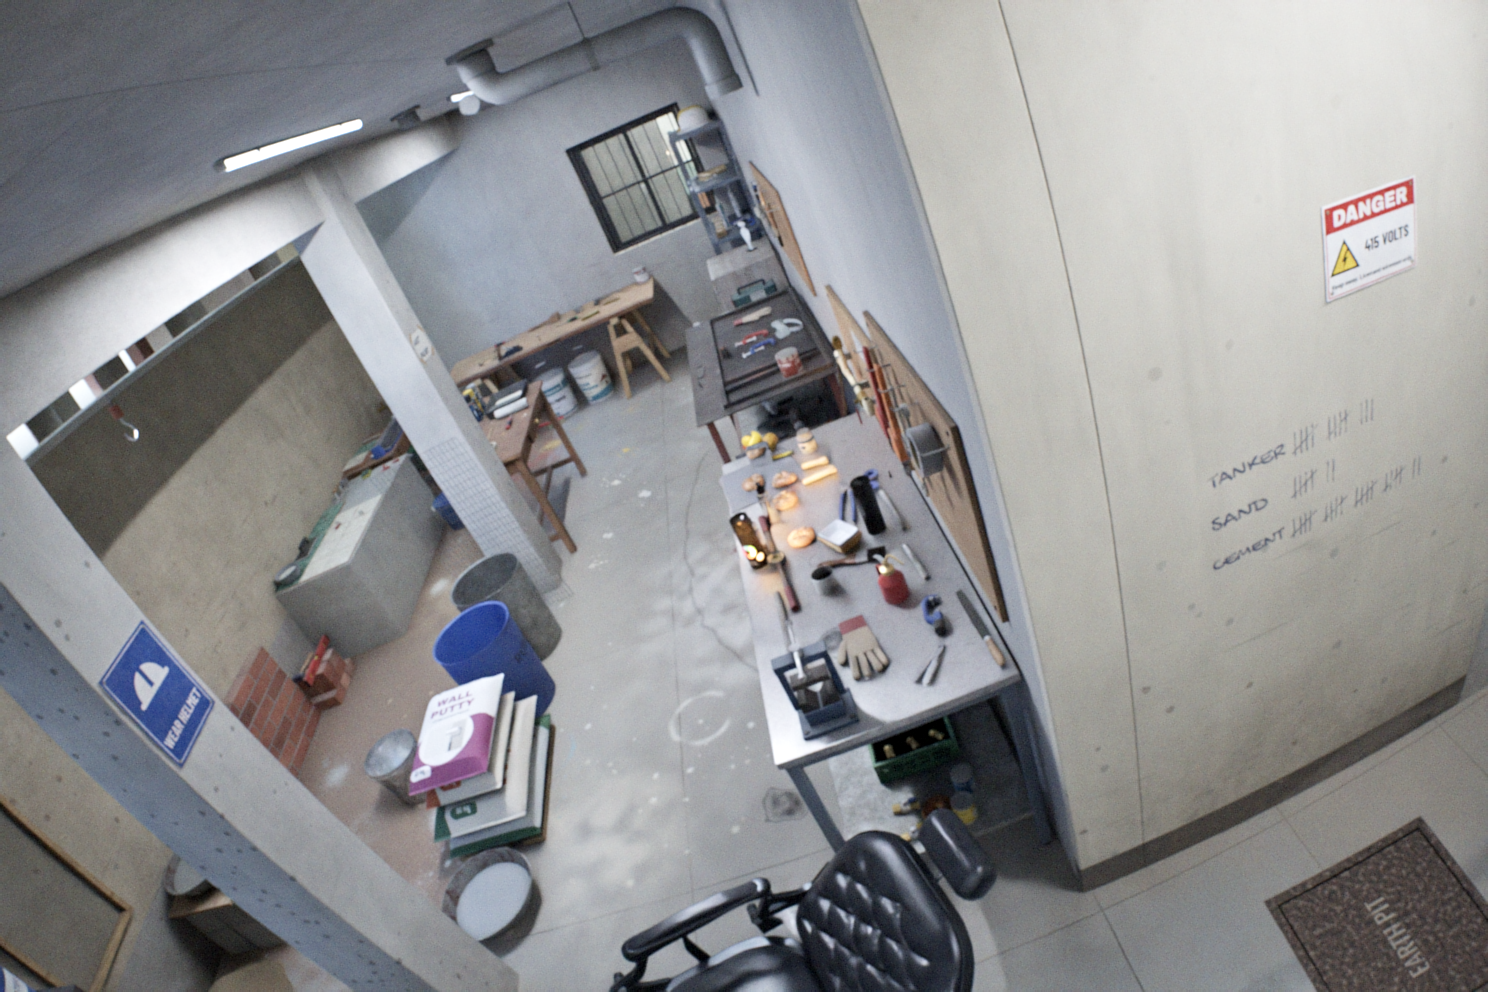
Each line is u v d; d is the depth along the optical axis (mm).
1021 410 1362
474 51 2410
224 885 1853
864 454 3054
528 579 4147
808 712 2030
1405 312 1360
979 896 1551
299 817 1986
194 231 2466
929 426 1796
